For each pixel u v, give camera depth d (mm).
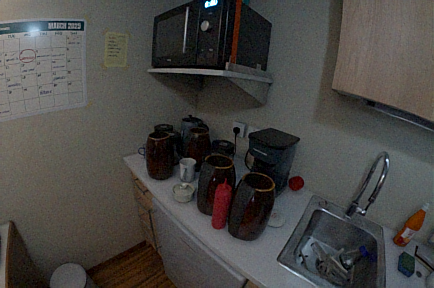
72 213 798
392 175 514
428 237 360
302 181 778
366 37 306
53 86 562
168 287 1034
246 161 1069
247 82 694
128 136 953
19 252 549
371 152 572
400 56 257
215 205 532
